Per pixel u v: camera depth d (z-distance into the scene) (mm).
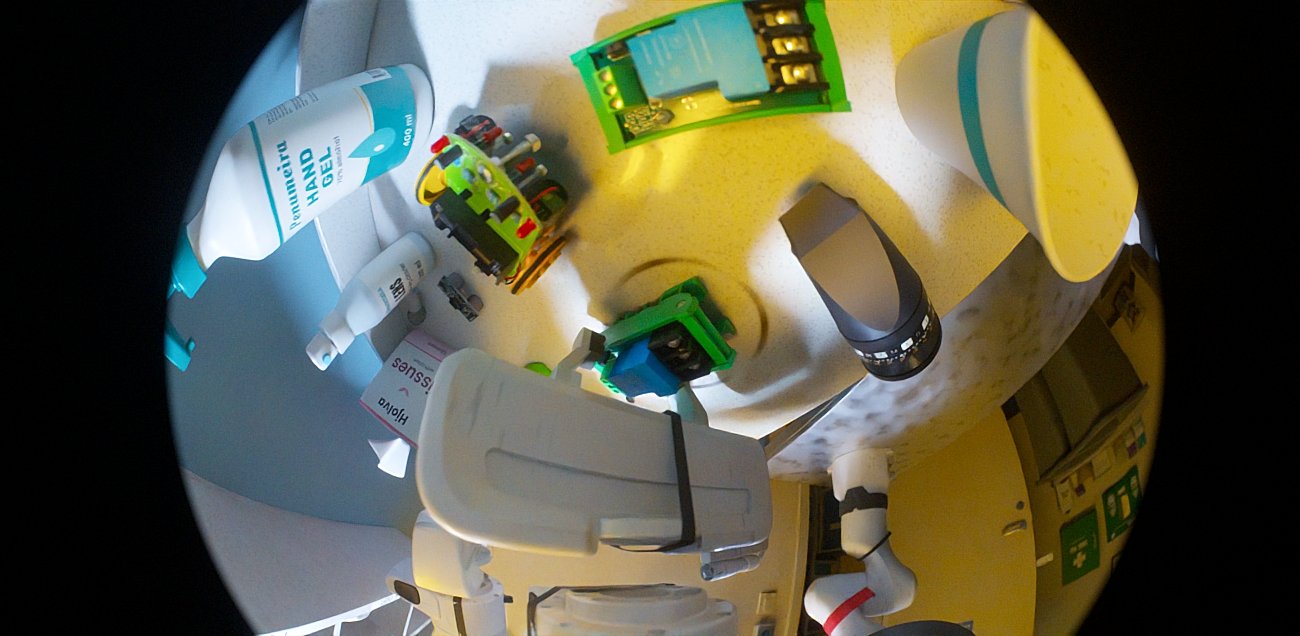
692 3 53
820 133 84
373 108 52
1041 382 450
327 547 105
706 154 104
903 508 1196
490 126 82
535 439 98
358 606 72
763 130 90
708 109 72
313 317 132
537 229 100
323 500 152
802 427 537
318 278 127
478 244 118
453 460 71
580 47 72
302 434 127
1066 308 128
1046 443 353
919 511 1082
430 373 252
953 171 68
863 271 88
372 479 280
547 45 71
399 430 202
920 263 107
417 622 203
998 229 71
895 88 56
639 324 154
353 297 113
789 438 579
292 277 92
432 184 103
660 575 717
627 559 715
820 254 95
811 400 206
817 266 97
